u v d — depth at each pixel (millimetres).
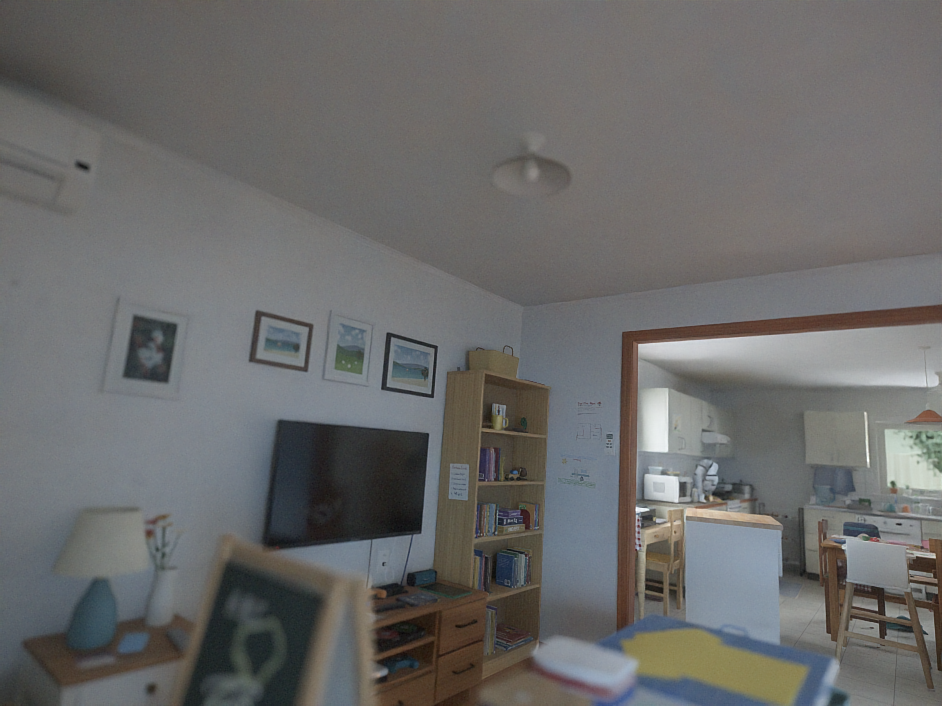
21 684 1703
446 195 2401
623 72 1561
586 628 3459
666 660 1581
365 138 1992
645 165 2046
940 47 1393
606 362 3687
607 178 2160
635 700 1326
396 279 3165
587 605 3481
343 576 1047
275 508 2338
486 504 3303
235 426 2357
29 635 1774
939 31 1343
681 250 2844
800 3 1290
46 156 1705
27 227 1826
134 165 2095
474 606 2848
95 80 1761
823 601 5579
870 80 1526
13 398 1774
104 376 1968
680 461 6942
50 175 1740
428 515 3272
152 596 1939
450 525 3233
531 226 2670
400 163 2153
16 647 1747
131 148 2090
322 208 2625
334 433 2600
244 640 1123
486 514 3281
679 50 1463
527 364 4091
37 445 1816
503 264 3244
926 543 4525
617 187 2227
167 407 2143
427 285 3372
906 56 1430
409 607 2586
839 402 7183
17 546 1762
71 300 1912
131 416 2042
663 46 1452
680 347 5255
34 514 1800
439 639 2633
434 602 2695
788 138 1819
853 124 1723
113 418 1995
